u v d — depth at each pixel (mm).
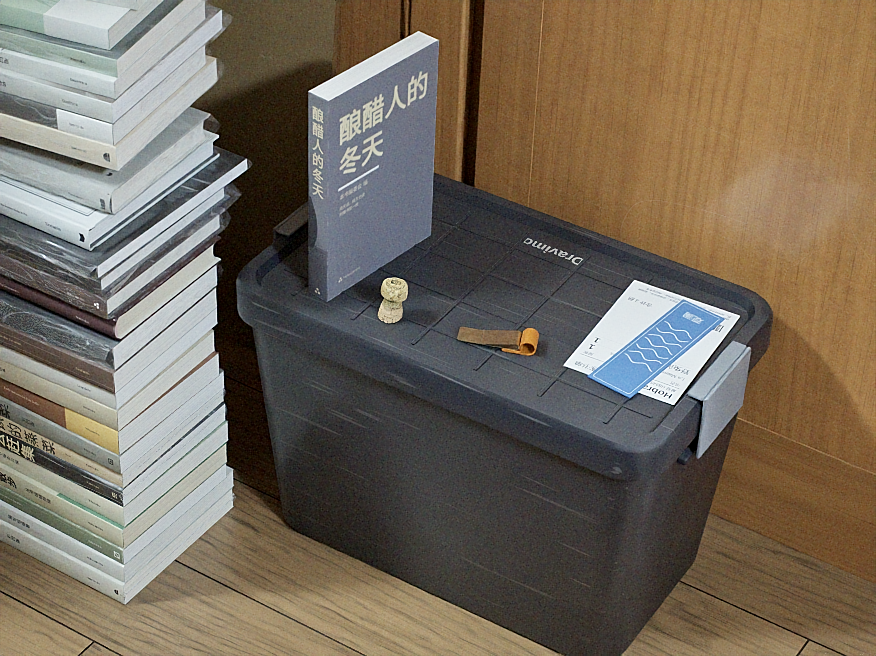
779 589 2069
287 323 1909
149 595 2031
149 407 1939
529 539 1912
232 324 2342
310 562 2075
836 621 2037
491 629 2011
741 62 1863
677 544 1991
